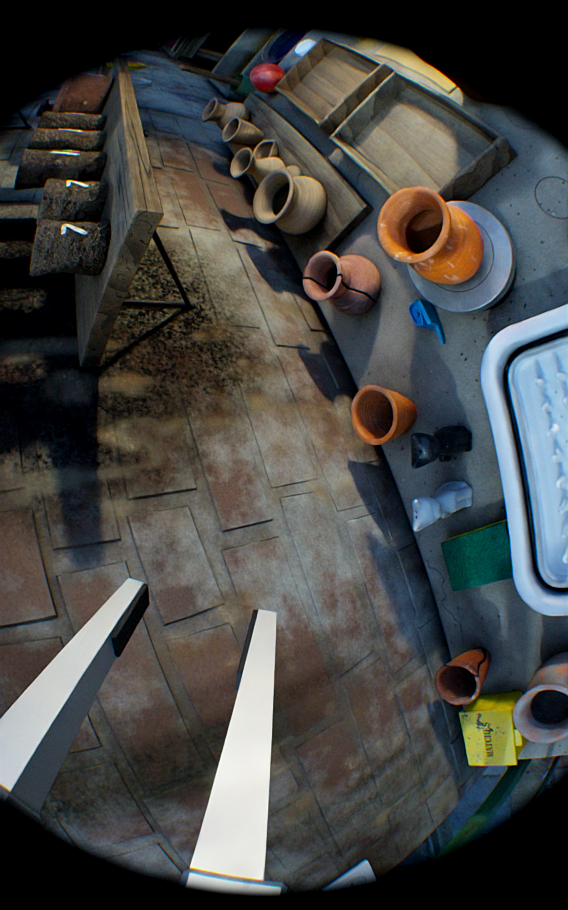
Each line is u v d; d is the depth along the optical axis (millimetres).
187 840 235
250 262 634
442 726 468
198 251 574
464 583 445
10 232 387
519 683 395
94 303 327
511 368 348
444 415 487
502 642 426
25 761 59
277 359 569
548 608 317
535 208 314
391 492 592
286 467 496
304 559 456
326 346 645
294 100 531
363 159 482
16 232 393
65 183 276
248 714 94
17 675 243
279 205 605
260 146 628
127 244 261
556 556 340
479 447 450
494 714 377
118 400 401
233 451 461
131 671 303
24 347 357
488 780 1114
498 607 434
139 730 280
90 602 311
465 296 380
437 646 524
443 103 331
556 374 301
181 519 393
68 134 313
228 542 415
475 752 391
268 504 462
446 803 403
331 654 423
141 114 722
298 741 355
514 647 409
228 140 632
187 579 371
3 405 324
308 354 613
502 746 356
